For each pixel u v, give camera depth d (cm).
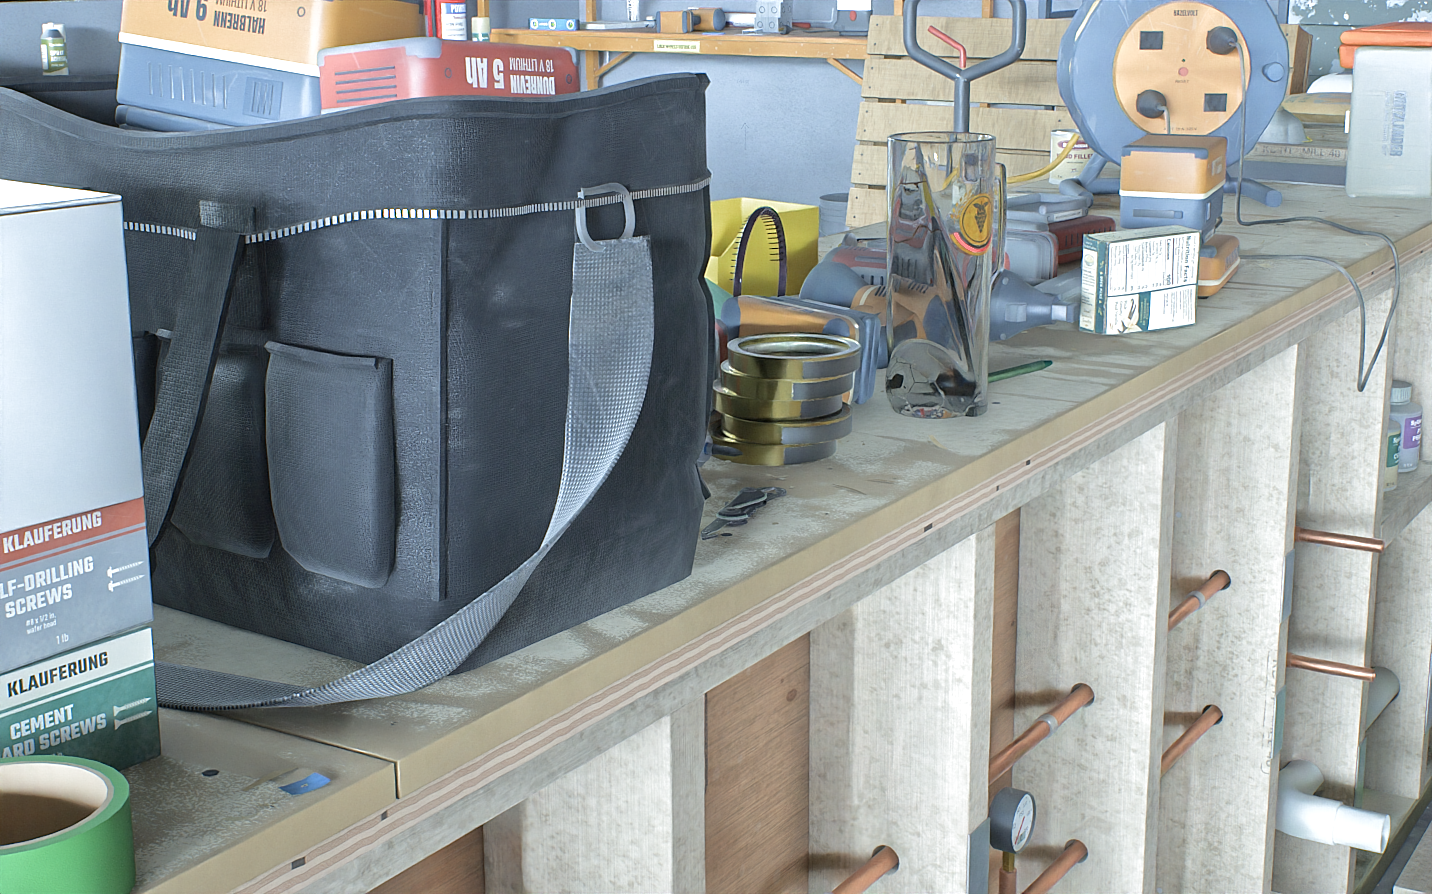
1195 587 225.4
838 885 159.3
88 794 78.2
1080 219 220.9
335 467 93.4
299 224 92.7
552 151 95.5
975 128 455.8
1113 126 262.9
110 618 85.6
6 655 81.4
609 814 116.6
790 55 701.1
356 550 93.8
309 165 92.2
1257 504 219.6
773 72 803.4
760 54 707.3
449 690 95.9
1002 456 141.3
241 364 96.8
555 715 98.2
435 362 91.9
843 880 159.0
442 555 94.1
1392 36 403.5
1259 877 228.6
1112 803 190.7
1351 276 213.1
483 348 93.1
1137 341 177.1
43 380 80.2
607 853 117.3
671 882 115.3
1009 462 142.5
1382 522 259.4
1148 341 177.2
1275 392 216.0
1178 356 171.4
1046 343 176.5
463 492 94.2
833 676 155.5
